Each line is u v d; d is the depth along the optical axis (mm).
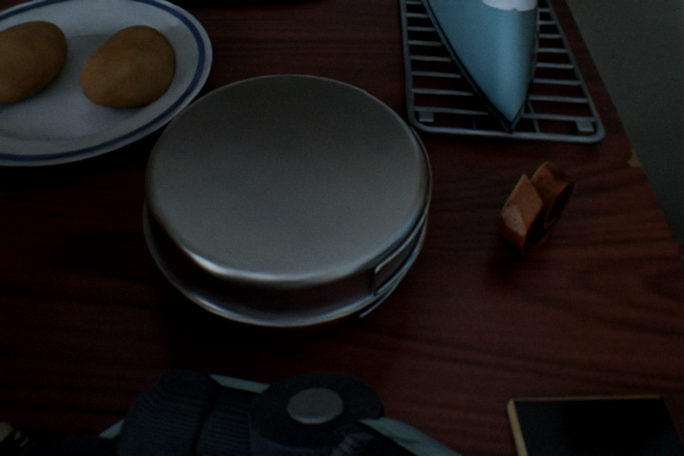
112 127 441
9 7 582
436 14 552
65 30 544
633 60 838
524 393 320
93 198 410
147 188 328
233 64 526
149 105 461
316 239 304
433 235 395
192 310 350
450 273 374
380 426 100
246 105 379
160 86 464
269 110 376
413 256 326
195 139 355
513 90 445
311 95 388
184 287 310
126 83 451
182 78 483
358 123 370
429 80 518
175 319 345
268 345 336
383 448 94
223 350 333
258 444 100
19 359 325
